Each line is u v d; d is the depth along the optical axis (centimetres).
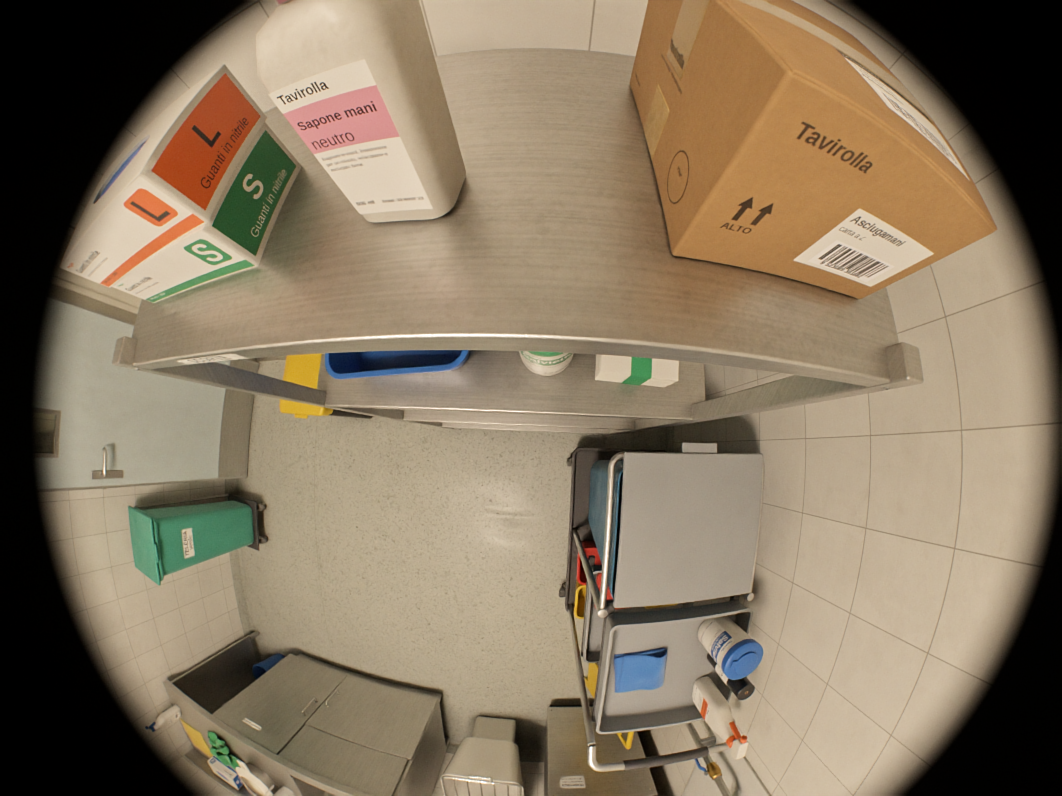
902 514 33.0
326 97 7.0
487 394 58.7
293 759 63.8
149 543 68.3
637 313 16.9
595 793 77.4
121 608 52.2
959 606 17.3
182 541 87.5
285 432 160.4
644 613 66.9
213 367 29.3
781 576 64.2
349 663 147.2
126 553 64.8
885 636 29.2
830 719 32.4
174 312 16.9
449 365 50.0
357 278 17.0
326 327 16.7
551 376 59.1
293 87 6.0
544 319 16.8
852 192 8.2
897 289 33.5
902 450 34.7
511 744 115.4
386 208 15.4
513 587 154.8
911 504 31.4
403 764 83.8
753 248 14.8
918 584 26.2
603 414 58.6
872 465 41.7
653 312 16.9
